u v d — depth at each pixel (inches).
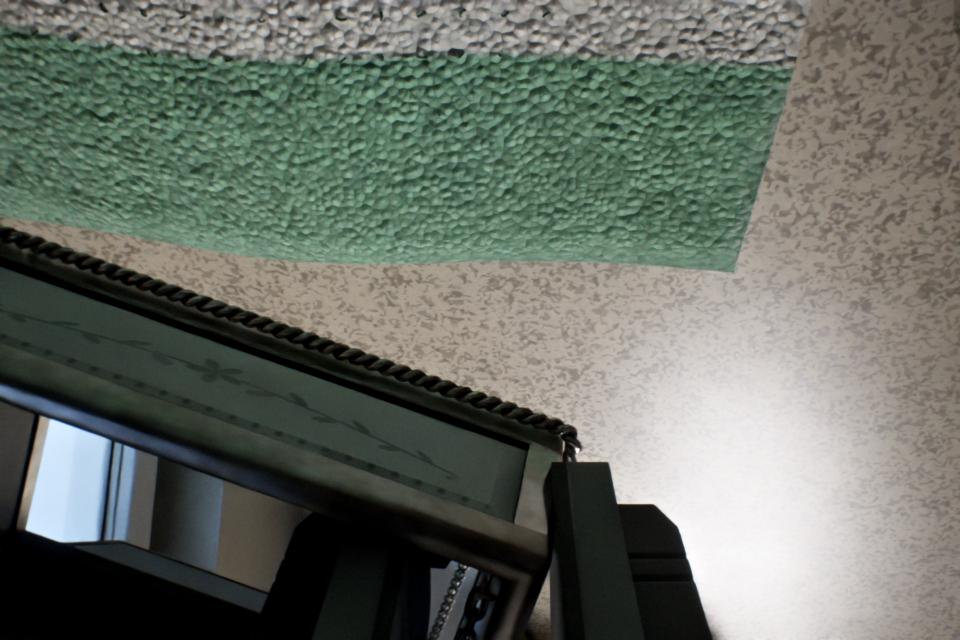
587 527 3.88
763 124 9.05
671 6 8.36
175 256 11.29
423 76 9.10
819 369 11.42
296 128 9.64
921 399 11.58
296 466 3.75
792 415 12.01
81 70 9.46
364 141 9.66
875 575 14.16
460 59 8.95
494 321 11.45
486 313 11.38
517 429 4.85
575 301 11.10
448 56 8.94
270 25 8.93
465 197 10.00
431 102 9.28
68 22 9.13
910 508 13.01
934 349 11.01
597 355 11.66
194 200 10.41
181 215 10.58
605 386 12.02
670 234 10.04
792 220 10.00
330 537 4.11
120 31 9.14
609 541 3.78
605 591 3.47
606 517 3.95
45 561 5.14
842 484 12.82
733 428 12.29
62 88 9.62
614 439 12.69
